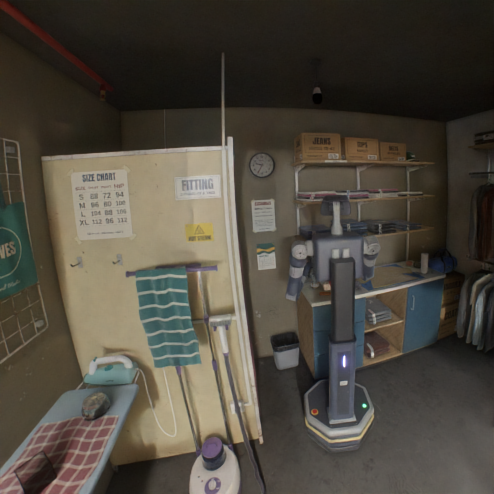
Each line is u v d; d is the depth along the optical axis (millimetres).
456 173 2722
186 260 1243
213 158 1238
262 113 2215
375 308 2273
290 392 1934
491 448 1278
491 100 1924
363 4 854
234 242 1301
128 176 1129
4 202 742
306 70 1472
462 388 1790
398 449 1361
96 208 1095
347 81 1660
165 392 1259
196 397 1312
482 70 1375
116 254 1141
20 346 784
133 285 1175
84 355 1123
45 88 1016
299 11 896
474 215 1995
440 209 2866
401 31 1029
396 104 2177
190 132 2062
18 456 640
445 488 1104
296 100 2063
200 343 1296
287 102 2107
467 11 855
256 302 2356
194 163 1214
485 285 1959
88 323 1121
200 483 1077
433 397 1746
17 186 862
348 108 2334
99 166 1084
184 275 1021
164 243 1206
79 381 1097
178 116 2020
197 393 1312
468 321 2150
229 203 1280
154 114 1961
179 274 1016
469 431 1414
